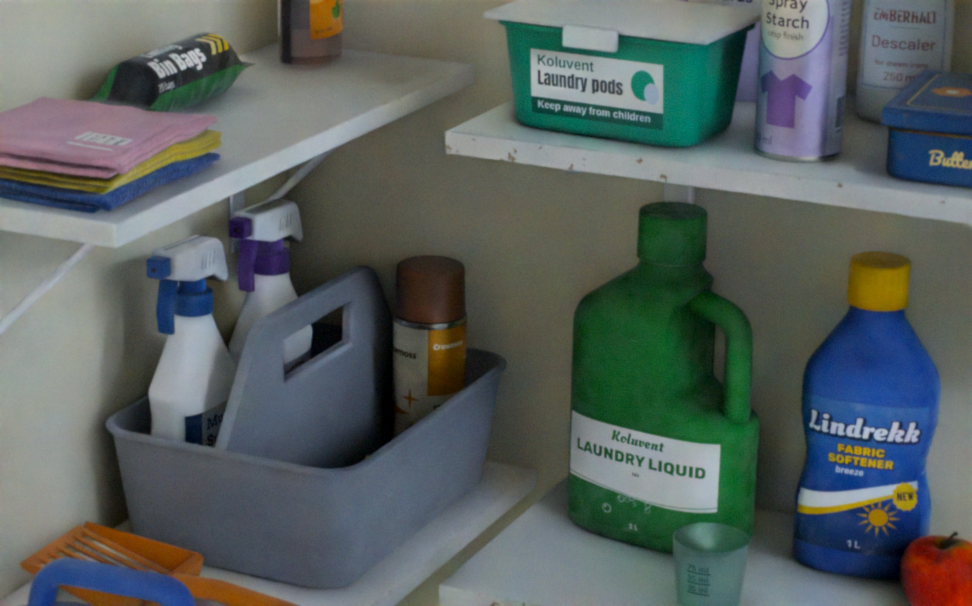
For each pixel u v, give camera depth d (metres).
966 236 2.049
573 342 2.096
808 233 2.108
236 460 1.979
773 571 2.054
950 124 1.749
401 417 2.189
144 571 1.829
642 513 2.081
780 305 2.137
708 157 1.835
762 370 2.162
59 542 2.005
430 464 2.102
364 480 1.979
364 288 2.174
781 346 2.148
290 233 2.152
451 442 2.134
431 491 2.119
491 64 2.192
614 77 1.855
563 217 2.203
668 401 2.046
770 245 2.126
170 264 1.983
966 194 1.748
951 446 2.106
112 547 2.019
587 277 2.210
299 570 1.999
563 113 1.887
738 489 2.059
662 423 2.048
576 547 2.094
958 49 2.008
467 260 2.257
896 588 2.026
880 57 1.926
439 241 2.264
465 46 2.198
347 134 1.970
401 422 2.190
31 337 1.962
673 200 2.140
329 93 2.057
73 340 2.018
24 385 1.963
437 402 2.175
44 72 1.924
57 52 1.936
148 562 2.012
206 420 2.040
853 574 2.041
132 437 2.016
